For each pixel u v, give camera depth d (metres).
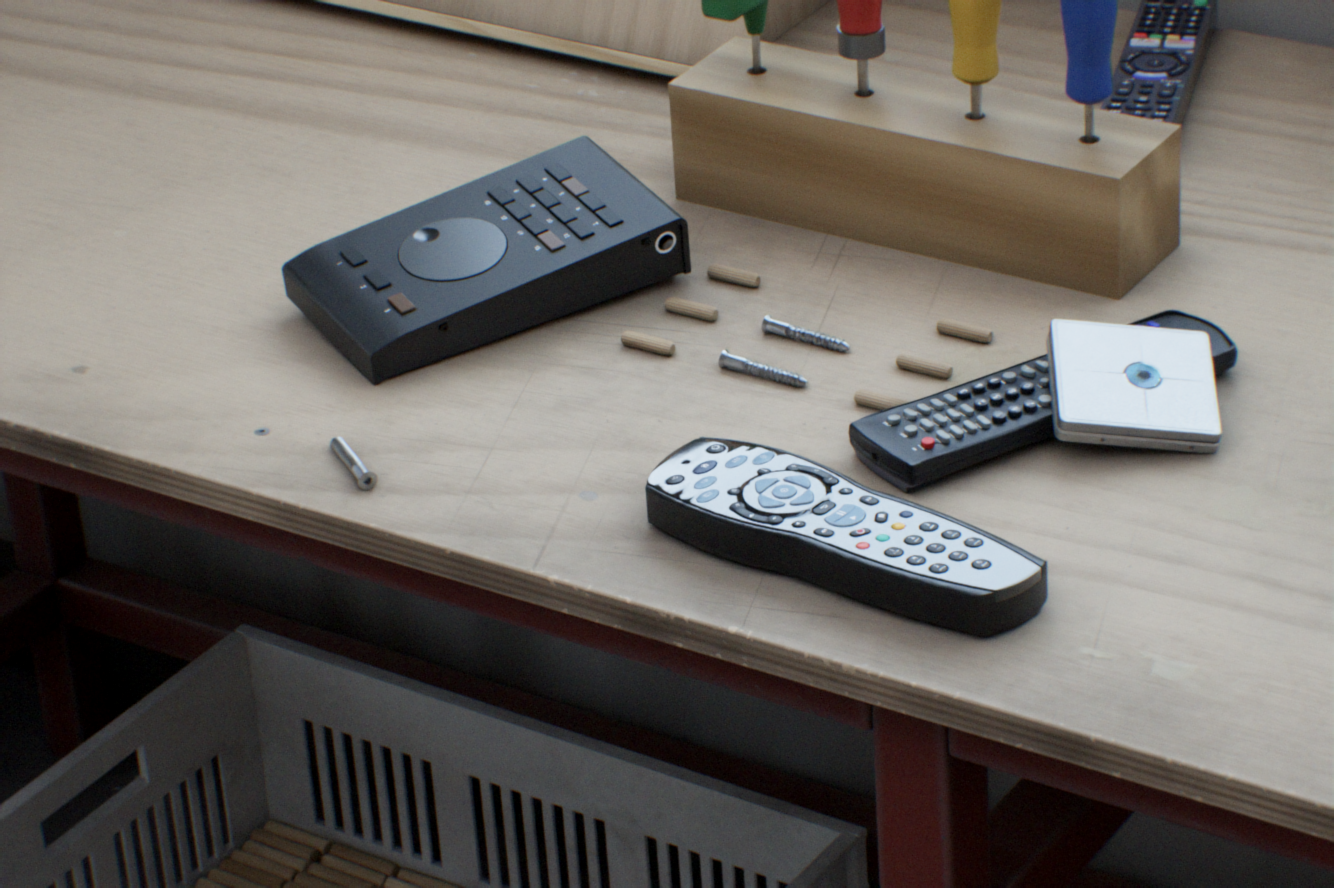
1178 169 2.040
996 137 2.031
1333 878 2.587
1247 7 2.312
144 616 2.998
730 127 2.104
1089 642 1.735
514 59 2.326
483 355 2.003
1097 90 1.998
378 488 1.891
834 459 1.890
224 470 1.915
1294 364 1.945
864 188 2.073
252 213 2.164
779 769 2.825
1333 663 1.709
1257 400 1.916
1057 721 1.682
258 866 2.760
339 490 1.891
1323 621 1.739
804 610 1.772
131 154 2.240
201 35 2.383
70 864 2.636
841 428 1.916
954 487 1.860
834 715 1.792
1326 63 2.252
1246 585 1.769
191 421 1.960
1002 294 2.028
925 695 1.713
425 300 1.995
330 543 1.882
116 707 3.202
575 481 1.886
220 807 3.068
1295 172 2.132
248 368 2.006
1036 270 2.036
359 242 2.043
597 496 1.872
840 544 1.772
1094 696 1.697
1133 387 1.879
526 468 1.899
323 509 1.876
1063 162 2.000
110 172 2.220
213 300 2.075
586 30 2.313
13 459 2.032
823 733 2.784
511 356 2.001
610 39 2.305
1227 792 1.643
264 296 2.075
